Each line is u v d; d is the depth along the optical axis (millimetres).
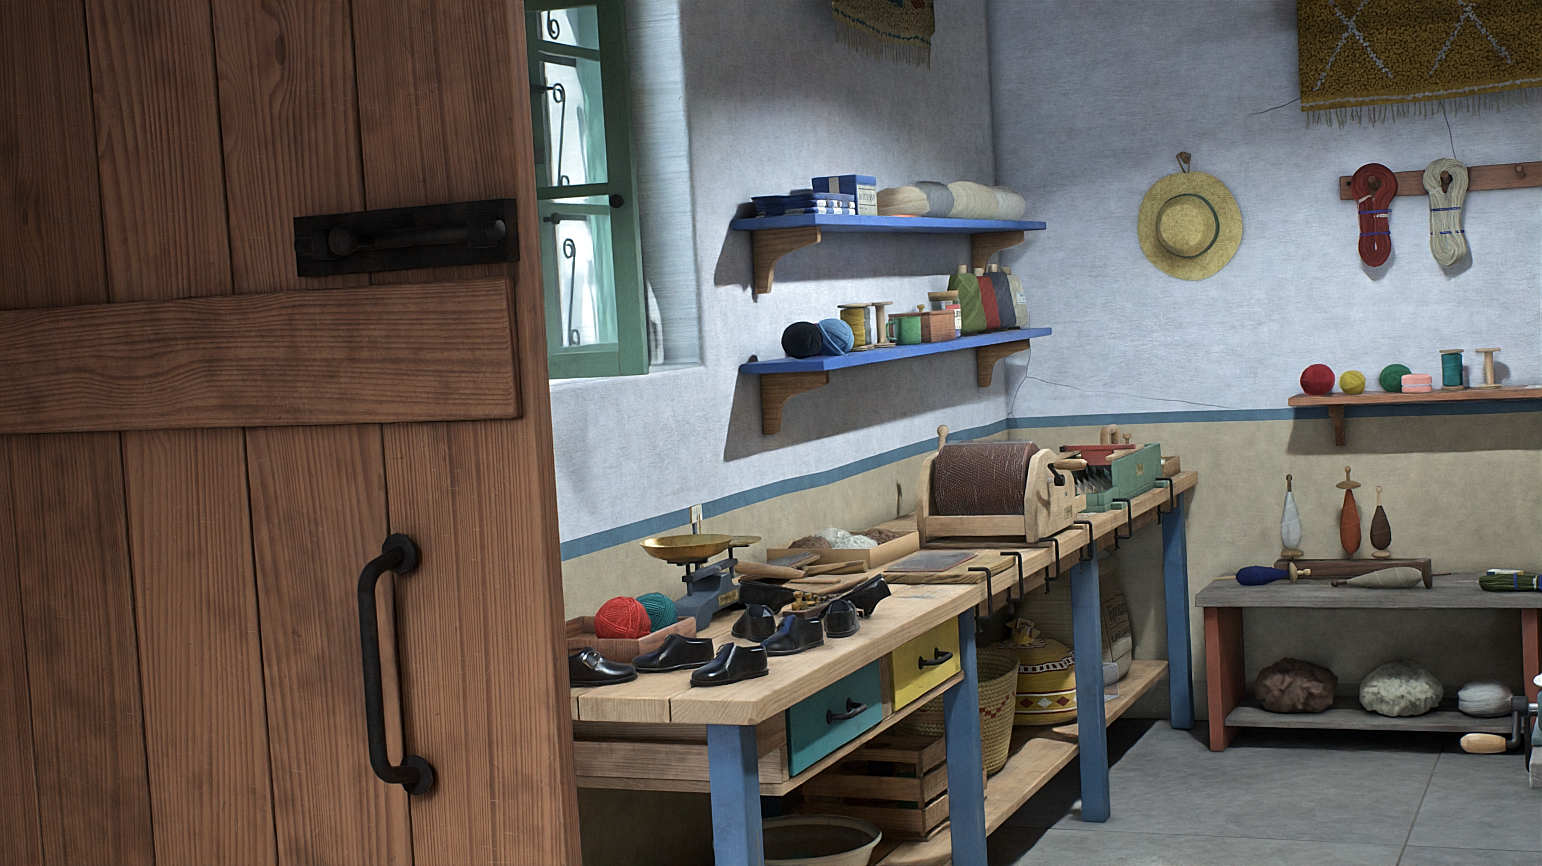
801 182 4922
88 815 1846
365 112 1631
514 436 1592
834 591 4087
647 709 3158
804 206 4531
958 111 6085
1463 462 5955
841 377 5129
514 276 1579
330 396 1655
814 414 4954
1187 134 6182
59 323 1789
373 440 1657
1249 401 6179
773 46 4786
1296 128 6057
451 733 1646
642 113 4391
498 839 1634
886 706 3760
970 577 4137
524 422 1586
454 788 1650
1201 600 5842
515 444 1592
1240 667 6161
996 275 5963
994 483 4706
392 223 1607
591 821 3855
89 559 1817
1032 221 6055
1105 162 6285
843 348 4665
